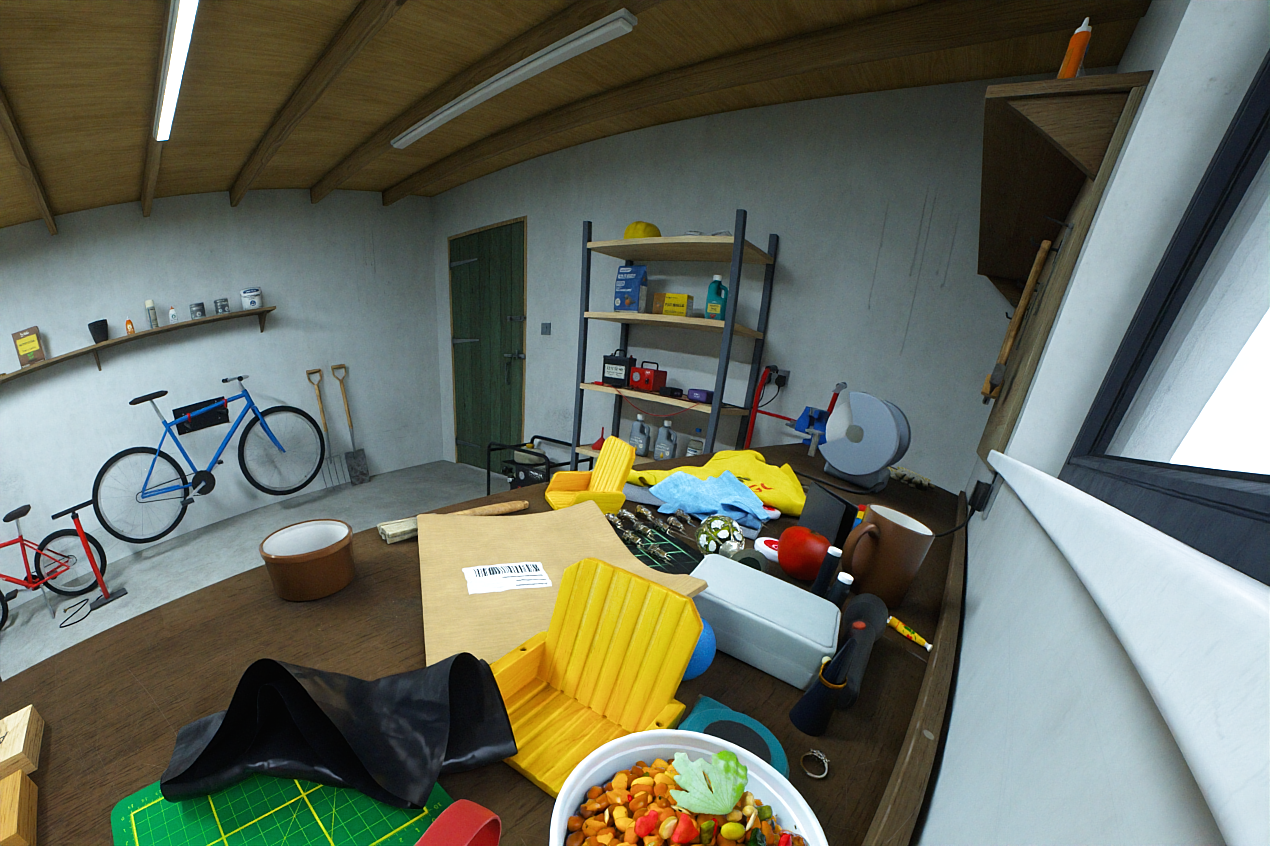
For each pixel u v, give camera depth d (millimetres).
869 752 250
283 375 2905
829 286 1242
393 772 234
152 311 2006
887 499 772
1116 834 51
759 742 216
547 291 2397
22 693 321
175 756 238
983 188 373
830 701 248
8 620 2350
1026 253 493
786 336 1529
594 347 2391
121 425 2402
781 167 1046
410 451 3950
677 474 605
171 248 1892
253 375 2774
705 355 1902
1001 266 613
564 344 2542
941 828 166
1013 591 218
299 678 226
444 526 493
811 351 1478
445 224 2636
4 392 1764
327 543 444
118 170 1180
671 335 1981
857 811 218
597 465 575
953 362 1015
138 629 387
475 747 244
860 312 1207
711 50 682
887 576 369
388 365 3334
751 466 626
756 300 1534
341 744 246
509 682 282
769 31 536
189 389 2558
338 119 1264
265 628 373
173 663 342
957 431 1137
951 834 150
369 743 246
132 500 2735
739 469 641
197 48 619
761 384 1610
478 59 888
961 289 842
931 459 1284
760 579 333
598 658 266
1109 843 52
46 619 2288
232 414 2854
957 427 1129
